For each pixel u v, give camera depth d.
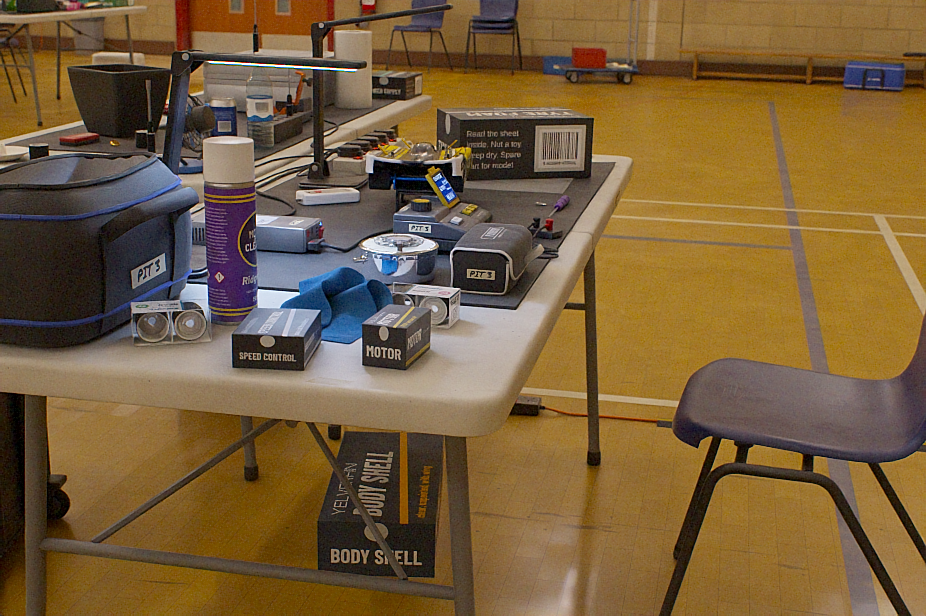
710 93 11.718
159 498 1.805
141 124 3.208
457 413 1.391
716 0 13.000
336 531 2.249
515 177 2.715
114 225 1.524
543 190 2.600
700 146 8.426
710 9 13.035
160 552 1.740
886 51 12.792
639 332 4.233
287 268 1.923
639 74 13.332
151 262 1.635
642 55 13.295
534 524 2.791
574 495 2.946
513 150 2.697
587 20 13.319
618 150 8.174
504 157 2.696
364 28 13.831
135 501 2.862
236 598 2.446
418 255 1.831
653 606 2.452
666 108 10.489
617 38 13.303
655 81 12.727
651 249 5.435
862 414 2.238
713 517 2.848
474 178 2.690
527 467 3.100
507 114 2.747
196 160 2.762
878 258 5.364
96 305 1.532
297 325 1.501
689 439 2.112
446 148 2.512
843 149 8.430
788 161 7.881
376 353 1.484
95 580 2.504
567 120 2.712
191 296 1.772
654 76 13.253
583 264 2.122
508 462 3.128
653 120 9.705
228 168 1.585
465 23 13.589
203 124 2.700
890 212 6.352
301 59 1.781
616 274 4.996
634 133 8.973
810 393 2.319
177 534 2.706
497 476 3.042
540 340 1.667
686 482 3.034
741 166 7.654
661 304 4.580
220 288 1.628
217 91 3.705
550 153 2.721
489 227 1.912
